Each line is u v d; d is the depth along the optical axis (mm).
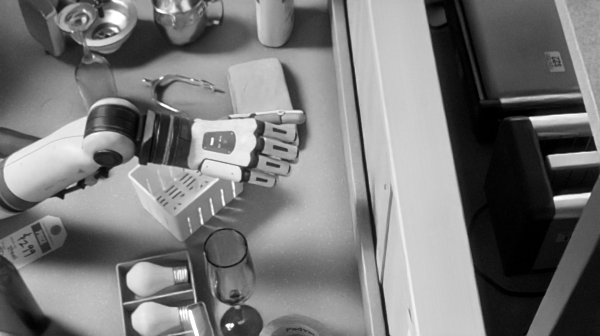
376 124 1123
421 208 955
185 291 1237
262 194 1345
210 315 1258
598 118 646
